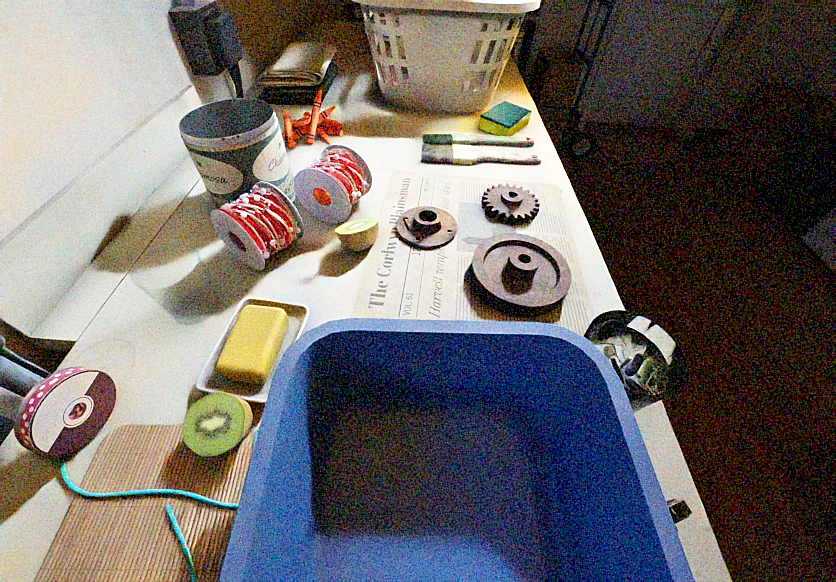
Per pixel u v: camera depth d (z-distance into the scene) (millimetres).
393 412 337
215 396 299
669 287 1667
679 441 1193
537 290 419
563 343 266
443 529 274
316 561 258
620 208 2073
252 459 205
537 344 275
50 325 394
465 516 281
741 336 1486
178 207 542
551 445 307
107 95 482
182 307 415
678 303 1602
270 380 355
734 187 2268
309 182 476
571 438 277
